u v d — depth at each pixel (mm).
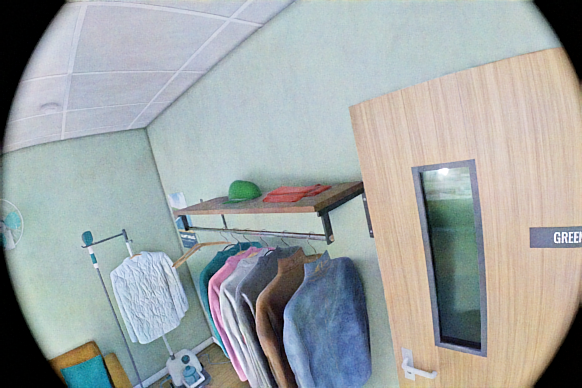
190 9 966
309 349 921
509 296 718
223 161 1832
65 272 2083
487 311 774
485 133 665
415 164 819
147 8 870
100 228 2331
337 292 1112
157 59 1305
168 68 1457
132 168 2577
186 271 2914
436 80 711
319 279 999
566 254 590
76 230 2181
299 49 1164
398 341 1046
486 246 735
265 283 1180
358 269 1283
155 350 2583
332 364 1088
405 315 991
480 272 763
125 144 2537
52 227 2039
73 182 2187
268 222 1673
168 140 2369
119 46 1060
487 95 637
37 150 1973
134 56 1194
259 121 1472
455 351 881
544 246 626
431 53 823
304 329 903
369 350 1254
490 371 803
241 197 1398
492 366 795
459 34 751
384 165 889
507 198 668
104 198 2374
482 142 676
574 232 565
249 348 1247
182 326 2822
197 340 2929
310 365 924
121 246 2455
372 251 1199
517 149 623
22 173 1874
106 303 2306
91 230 2273
